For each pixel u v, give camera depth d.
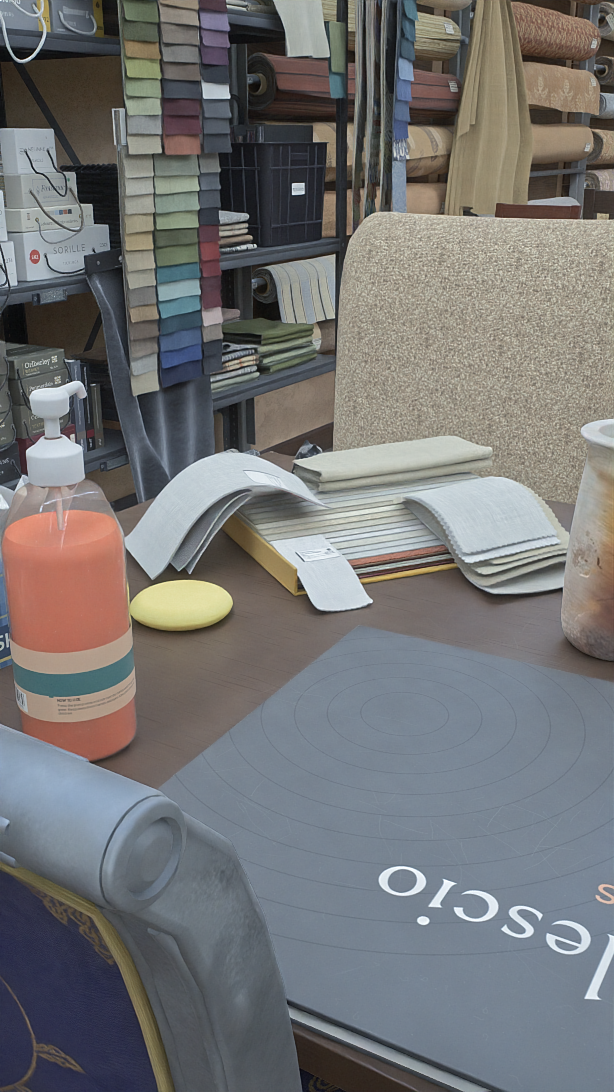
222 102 2.452
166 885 0.311
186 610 1.014
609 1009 0.556
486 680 0.894
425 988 0.571
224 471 1.192
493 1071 0.520
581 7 5.780
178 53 2.301
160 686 0.920
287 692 0.876
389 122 3.021
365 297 1.751
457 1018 0.551
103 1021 0.417
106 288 2.381
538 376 1.616
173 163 2.396
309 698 0.867
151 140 2.297
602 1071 0.520
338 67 2.969
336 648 0.951
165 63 2.278
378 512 1.235
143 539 1.184
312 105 3.545
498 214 4.430
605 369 1.572
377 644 0.958
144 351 2.456
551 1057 0.528
